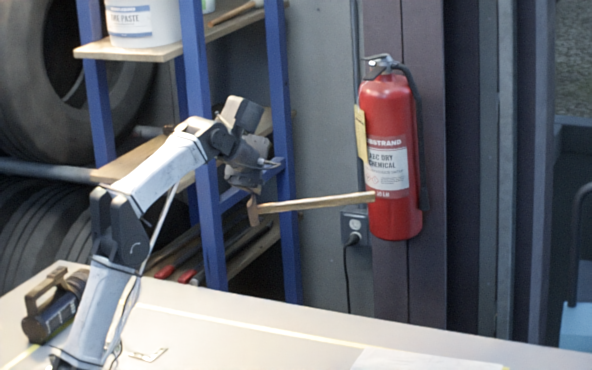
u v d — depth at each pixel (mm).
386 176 2403
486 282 2904
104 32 3096
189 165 1825
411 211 2454
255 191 2040
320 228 3094
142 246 1764
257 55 2980
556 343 3432
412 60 2441
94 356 1761
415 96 2342
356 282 3104
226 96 3078
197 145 1817
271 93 2786
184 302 2323
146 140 3275
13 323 2262
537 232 2831
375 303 2734
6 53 2479
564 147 5219
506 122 2588
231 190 2625
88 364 1749
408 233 2474
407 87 2337
